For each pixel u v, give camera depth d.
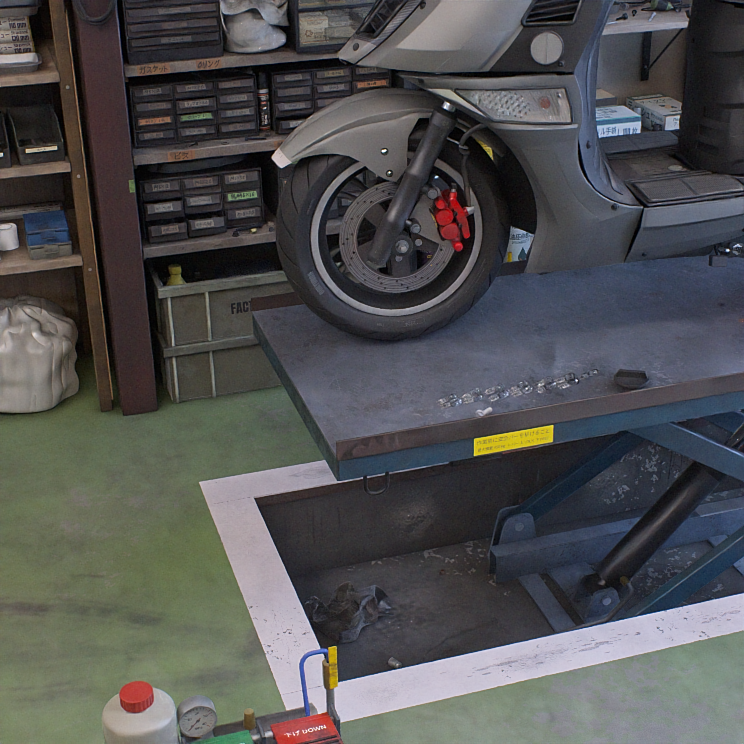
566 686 2.406
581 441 3.223
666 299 2.802
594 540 3.133
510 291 2.855
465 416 2.357
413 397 2.425
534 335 2.654
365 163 2.429
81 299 3.613
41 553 2.817
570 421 2.357
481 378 2.489
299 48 3.112
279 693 2.403
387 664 2.843
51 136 3.259
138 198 3.281
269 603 2.645
